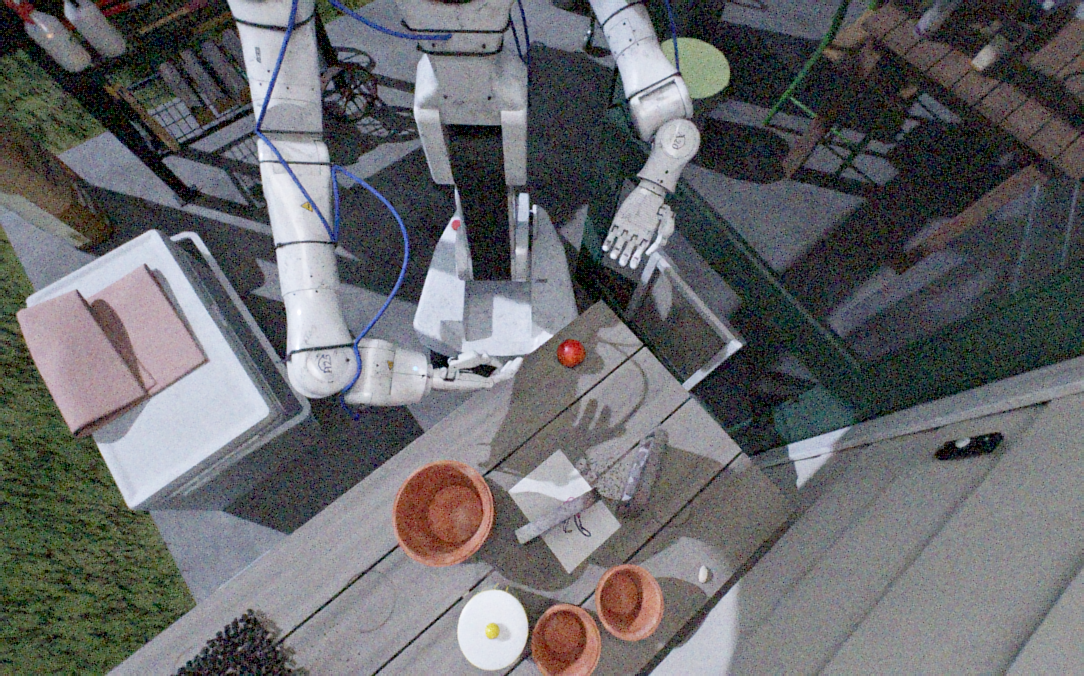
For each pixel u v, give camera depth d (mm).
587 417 983
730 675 646
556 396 996
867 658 494
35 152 1857
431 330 1597
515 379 1007
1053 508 487
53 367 1406
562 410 987
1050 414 614
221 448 1411
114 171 2234
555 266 1692
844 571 661
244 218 2164
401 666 825
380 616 850
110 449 1399
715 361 1472
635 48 854
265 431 1487
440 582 871
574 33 2622
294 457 1787
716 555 899
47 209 1863
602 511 920
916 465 759
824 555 729
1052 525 471
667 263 1421
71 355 1424
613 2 845
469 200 1119
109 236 2097
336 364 696
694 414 991
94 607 1624
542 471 943
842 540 729
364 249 2125
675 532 911
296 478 1784
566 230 2186
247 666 820
